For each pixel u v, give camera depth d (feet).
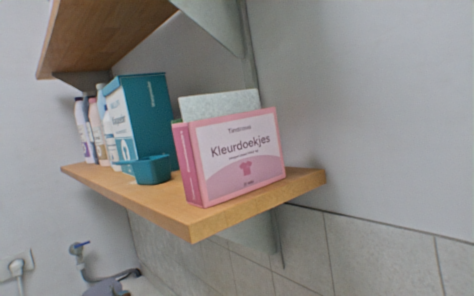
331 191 1.459
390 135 1.173
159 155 1.832
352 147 1.317
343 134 1.339
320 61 1.356
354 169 1.332
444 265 1.100
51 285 4.149
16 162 3.915
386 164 1.211
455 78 0.975
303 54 1.422
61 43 2.485
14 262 3.865
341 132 1.345
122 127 2.062
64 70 3.463
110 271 4.576
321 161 1.469
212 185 1.122
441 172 1.060
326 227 1.498
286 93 1.558
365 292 1.393
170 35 2.425
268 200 1.194
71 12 1.913
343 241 1.432
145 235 4.134
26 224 3.979
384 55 1.129
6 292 3.919
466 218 1.037
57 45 2.523
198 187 1.101
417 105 1.074
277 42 1.535
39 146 4.048
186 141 1.100
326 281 1.576
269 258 1.938
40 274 4.078
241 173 1.204
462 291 1.083
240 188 1.201
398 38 1.079
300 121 1.522
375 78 1.173
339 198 1.430
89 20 2.079
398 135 1.149
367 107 1.224
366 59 1.186
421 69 1.042
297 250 1.707
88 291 3.956
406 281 1.223
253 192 1.219
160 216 1.179
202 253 2.754
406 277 1.219
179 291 3.484
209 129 1.114
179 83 2.477
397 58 1.095
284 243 1.786
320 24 1.317
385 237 1.253
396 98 1.126
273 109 1.311
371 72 1.181
